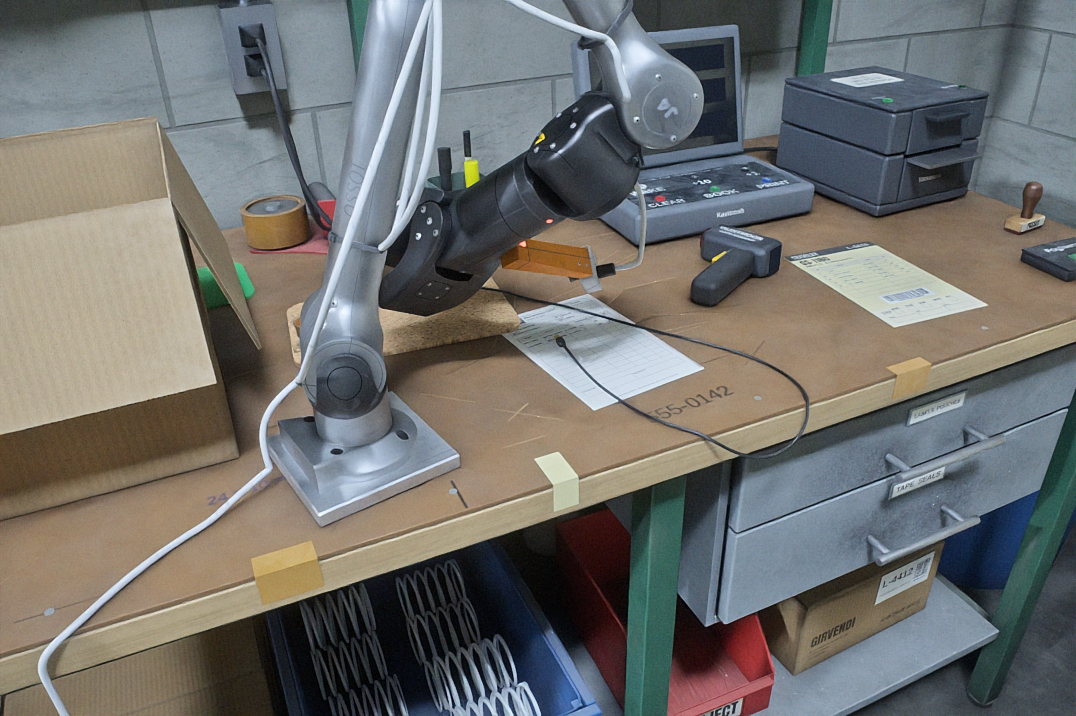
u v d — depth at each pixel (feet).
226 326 3.210
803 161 4.297
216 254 2.442
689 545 3.227
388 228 2.076
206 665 4.276
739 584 3.122
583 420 2.584
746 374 2.787
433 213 2.350
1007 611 4.439
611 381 2.772
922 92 3.933
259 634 4.512
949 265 3.494
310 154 4.200
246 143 4.045
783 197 3.906
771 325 3.079
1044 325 3.018
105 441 2.262
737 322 3.107
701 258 3.627
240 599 2.049
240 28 3.602
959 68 5.790
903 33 5.436
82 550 2.134
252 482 2.248
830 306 3.198
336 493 2.235
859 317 3.113
